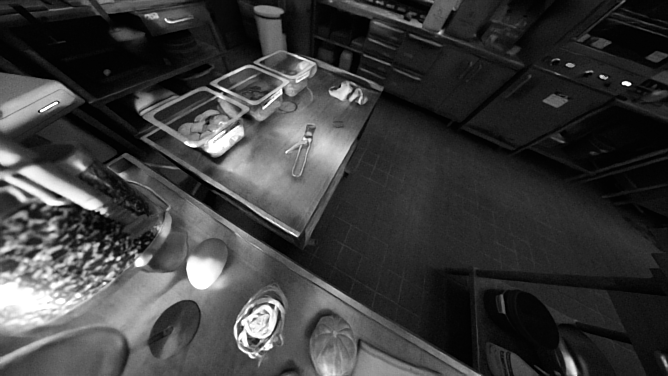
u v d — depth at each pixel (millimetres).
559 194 1717
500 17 1598
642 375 906
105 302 239
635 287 437
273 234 1066
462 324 931
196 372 216
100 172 203
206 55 1332
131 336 224
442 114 1962
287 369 231
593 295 1139
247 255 306
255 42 2535
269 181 392
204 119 422
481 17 1316
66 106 441
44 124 409
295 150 459
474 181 1627
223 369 221
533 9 1469
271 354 237
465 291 1036
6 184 136
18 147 132
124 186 229
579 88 1248
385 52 1757
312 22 1914
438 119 2193
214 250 260
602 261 1315
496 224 1371
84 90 835
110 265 195
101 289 191
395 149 1714
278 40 1899
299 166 431
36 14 625
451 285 1046
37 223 147
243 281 282
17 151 130
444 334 894
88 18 1098
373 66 1925
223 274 283
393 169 1550
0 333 156
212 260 252
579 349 718
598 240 1437
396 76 1889
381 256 1089
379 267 1048
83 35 1111
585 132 1880
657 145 1404
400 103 2268
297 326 259
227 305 261
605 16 951
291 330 256
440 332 897
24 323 158
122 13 932
